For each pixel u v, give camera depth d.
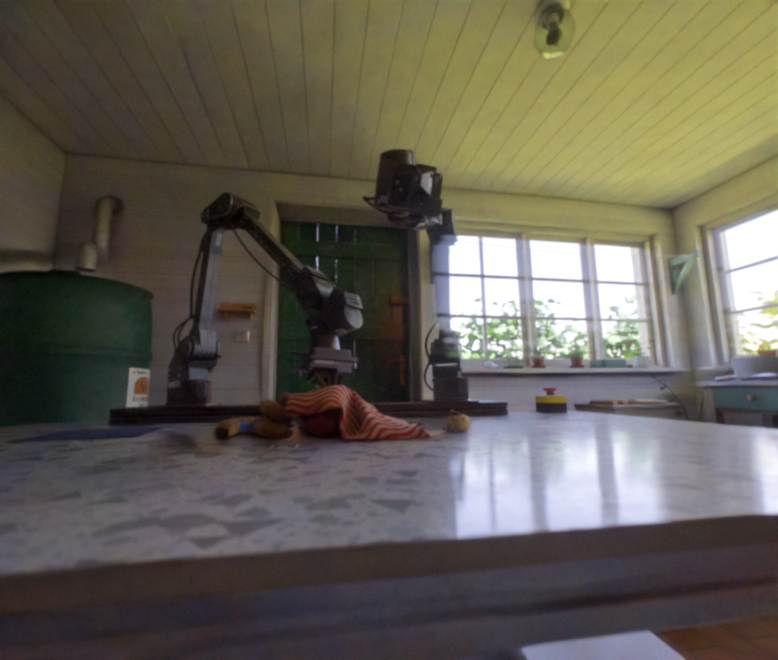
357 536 0.210
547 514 0.241
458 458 0.439
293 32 1.441
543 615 0.217
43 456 0.490
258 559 0.189
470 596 0.213
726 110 1.880
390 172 0.587
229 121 1.914
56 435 0.708
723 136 2.076
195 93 1.731
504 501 0.270
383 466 0.400
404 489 0.307
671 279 2.820
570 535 0.216
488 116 1.900
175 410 0.967
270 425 0.630
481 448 0.509
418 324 2.432
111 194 2.176
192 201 2.255
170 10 1.355
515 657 0.455
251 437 0.661
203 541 0.205
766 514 0.239
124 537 0.212
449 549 0.205
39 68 1.593
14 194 1.813
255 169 2.335
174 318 2.144
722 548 0.241
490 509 0.253
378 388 2.544
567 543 0.215
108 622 0.184
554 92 1.748
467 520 0.232
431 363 1.112
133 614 0.186
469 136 2.052
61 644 0.189
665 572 0.233
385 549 0.200
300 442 0.592
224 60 1.560
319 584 0.192
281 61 1.567
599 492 0.288
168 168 2.256
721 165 2.350
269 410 0.640
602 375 2.606
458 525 0.224
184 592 0.182
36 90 1.709
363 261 2.650
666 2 1.347
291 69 1.607
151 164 2.241
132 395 1.627
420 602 0.218
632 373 2.653
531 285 2.668
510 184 2.546
